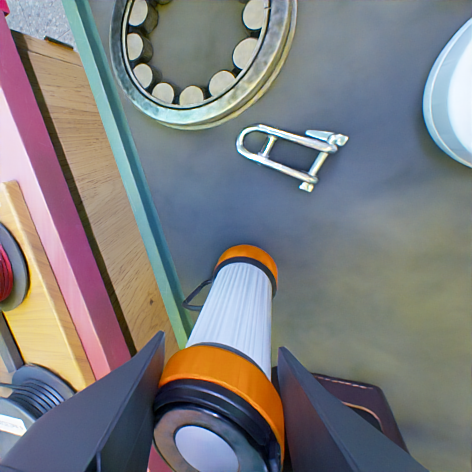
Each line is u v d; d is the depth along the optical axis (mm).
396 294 198
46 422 72
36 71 269
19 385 269
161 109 207
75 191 281
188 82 218
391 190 183
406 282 193
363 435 69
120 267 319
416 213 180
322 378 234
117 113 247
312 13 175
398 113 171
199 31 205
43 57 282
